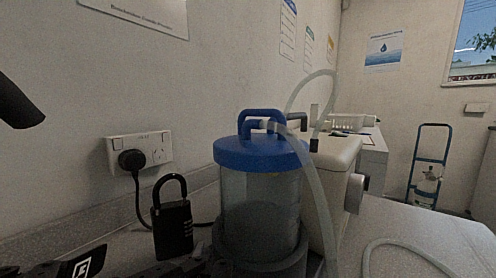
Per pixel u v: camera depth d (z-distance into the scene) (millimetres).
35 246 239
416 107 1652
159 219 239
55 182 260
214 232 211
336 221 223
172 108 401
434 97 1568
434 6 1486
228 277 92
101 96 293
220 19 490
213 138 520
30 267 237
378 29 1737
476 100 1423
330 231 226
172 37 382
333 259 253
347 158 228
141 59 337
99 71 287
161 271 88
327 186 219
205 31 453
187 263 107
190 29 416
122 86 316
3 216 225
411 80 1645
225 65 527
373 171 521
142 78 342
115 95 309
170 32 376
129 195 332
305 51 1096
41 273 86
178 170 432
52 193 258
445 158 1444
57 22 244
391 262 247
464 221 333
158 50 361
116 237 300
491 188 1285
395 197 1860
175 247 255
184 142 438
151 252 268
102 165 305
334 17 1671
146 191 356
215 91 505
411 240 287
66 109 261
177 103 410
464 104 1466
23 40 222
